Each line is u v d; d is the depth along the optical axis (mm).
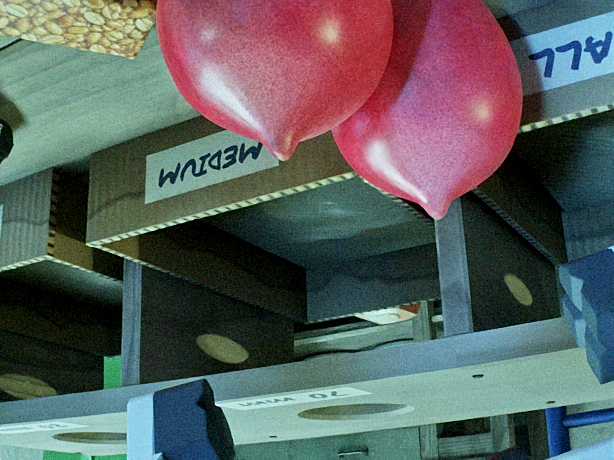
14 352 718
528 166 529
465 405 553
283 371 476
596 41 375
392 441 3273
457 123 323
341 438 3388
